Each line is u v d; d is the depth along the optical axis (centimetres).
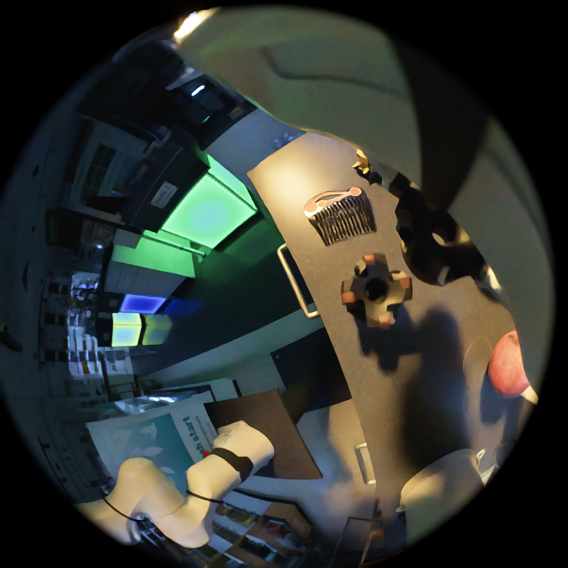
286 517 58.5
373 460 10.7
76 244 61.3
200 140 67.1
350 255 16.2
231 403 42.5
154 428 58.6
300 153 20.5
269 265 129.8
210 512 10.9
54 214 31.3
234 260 149.4
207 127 70.7
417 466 6.9
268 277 129.1
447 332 9.8
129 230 86.8
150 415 61.8
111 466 22.3
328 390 95.2
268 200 22.4
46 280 156.6
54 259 191.3
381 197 14.4
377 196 14.7
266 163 23.7
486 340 6.3
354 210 16.1
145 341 255.3
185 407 83.4
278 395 35.7
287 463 31.0
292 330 114.8
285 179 21.3
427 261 5.3
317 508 68.5
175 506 8.6
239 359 135.5
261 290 131.1
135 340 263.0
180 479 45.8
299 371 107.2
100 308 140.4
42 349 112.4
